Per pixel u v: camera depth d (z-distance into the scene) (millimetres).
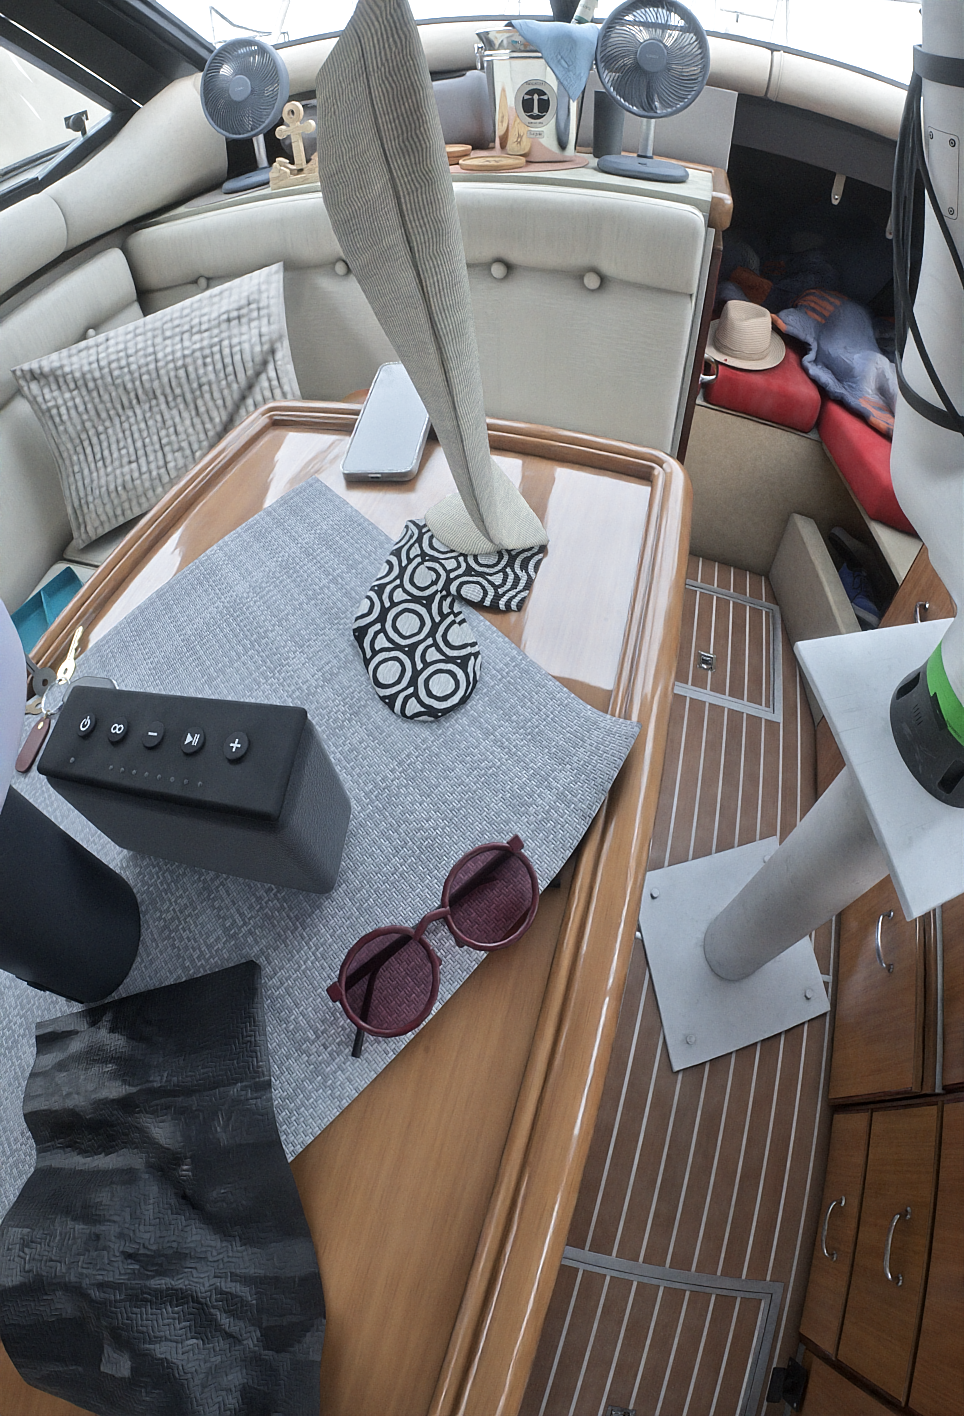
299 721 244
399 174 197
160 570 441
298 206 745
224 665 380
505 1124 240
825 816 676
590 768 321
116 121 689
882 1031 840
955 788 459
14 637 164
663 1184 914
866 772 497
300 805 242
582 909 286
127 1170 198
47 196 596
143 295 923
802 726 1463
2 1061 226
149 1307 153
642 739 333
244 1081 225
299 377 1007
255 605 410
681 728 1462
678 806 1348
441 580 409
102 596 418
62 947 213
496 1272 195
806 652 574
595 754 326
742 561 1751
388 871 305
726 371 1314
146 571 441
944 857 446
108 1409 126
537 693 365
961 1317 402
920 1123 662
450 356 257
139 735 239
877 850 591
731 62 709
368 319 884
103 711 247
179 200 878
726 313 1288
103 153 668
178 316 732
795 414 1317
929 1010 737
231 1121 213
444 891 275
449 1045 260
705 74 588
